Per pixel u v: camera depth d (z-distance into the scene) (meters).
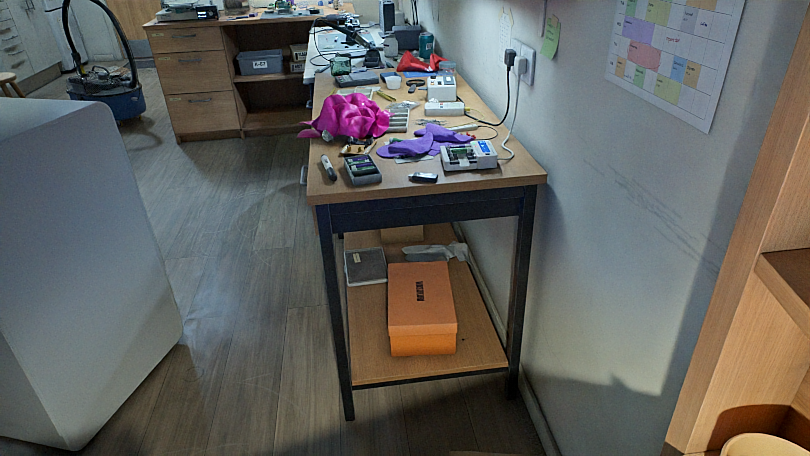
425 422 1.527
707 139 0.683
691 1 0.686
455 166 1.214
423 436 1.486
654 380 0.868
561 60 1.107
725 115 0.647
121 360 1.596
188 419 1.572
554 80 1.153
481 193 1.217
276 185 2.970
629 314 0.927
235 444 1.489
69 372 1.414
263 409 1.592
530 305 1.470
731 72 0.631
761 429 0.584
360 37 2.368
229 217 2.662
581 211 1.080
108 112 1.464
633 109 0.850
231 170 3.180
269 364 1.755
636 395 0.931
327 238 1.219
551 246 1.267
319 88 1.890
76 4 5.735
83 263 1.426
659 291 0.827
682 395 0.598
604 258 1.000
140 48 6.031
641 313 0.887
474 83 1.849
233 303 2.049
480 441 1.465
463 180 1.177
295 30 3.775
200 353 1.814
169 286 1.782
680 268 0.767
